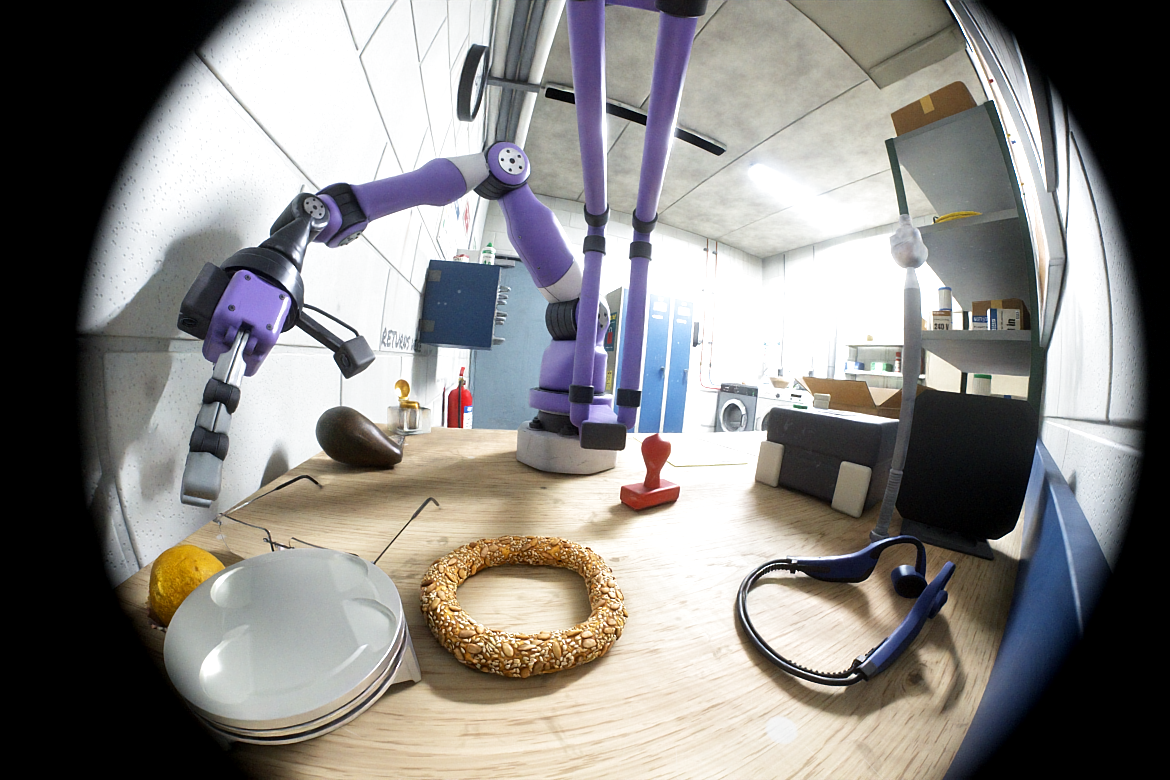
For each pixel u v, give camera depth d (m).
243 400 0.191
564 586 0.180
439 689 0.088
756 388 3.649
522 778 0.057
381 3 0.184
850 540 0.234
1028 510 0.172
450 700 0.084
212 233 0.122
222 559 0.099
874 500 0.291
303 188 0.228
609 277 3.688
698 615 0.157
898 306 2.554
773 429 0.407
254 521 0.147
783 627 0.139
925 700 0.064
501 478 0.361
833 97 1.286
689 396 4.216
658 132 0.160
